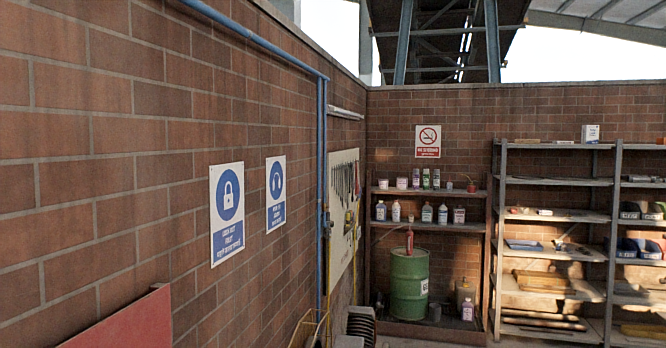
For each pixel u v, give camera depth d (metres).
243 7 1.439
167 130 1.032
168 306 0.996
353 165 3.314
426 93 4.251
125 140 0.888
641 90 3.787
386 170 4.410
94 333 0.772
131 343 0.871
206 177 1.221
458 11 5.724
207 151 1.223
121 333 0.842
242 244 1.467
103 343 0.795
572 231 4.015
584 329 3.697
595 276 3.995
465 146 4.197
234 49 1.379
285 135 1.900
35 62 0.680
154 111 0.981
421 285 3.843
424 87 4.237
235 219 1.408
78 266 0.774
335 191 2.807
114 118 0.855
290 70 1.948
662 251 3.464
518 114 4.054
